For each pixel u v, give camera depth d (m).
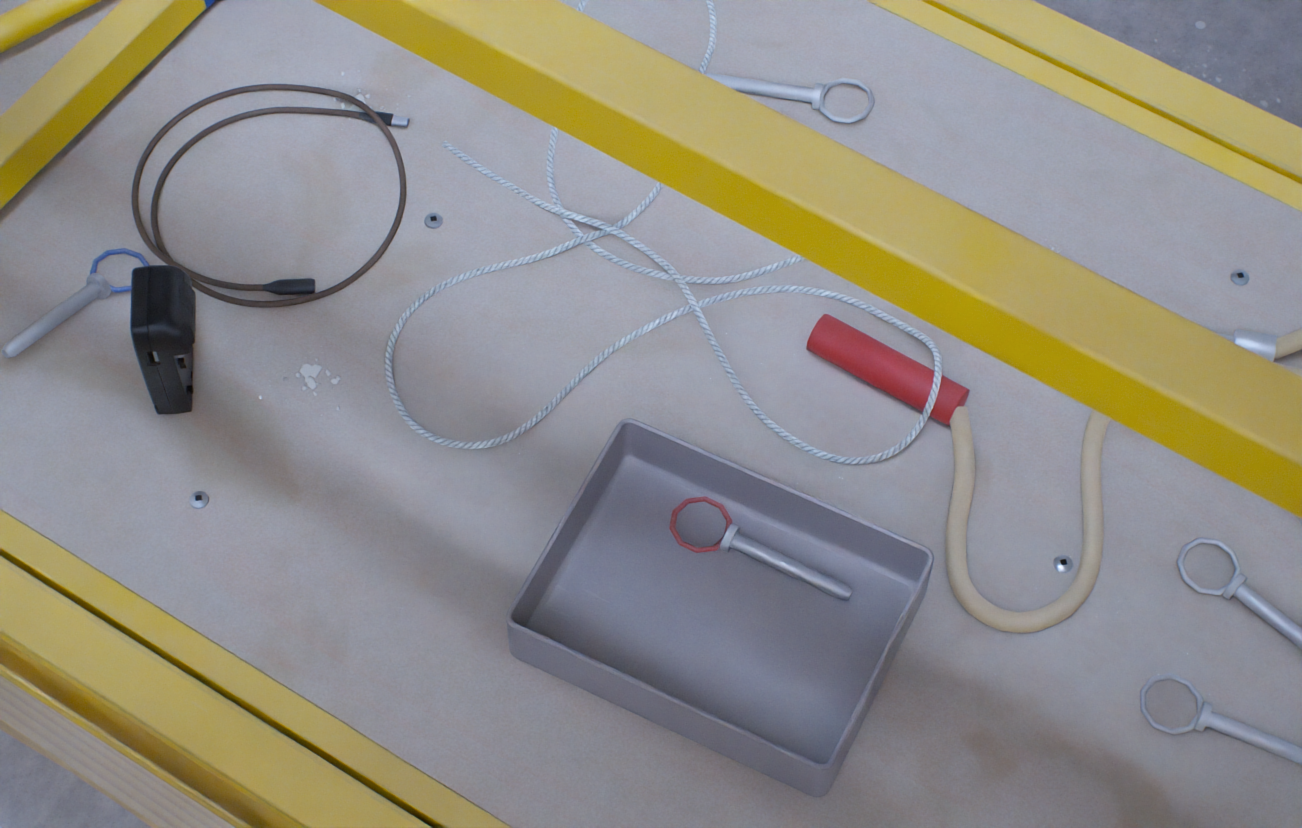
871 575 1.378
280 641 1.357
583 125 0.691
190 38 1.582
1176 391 0.628
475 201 1.516
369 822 1.300
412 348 1.459
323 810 1.304
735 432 1.431
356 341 1.461
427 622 1.364
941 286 0.650
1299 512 0.635
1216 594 1.368
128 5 1.542
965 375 1.453
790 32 1.589
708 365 1.455
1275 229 1.511
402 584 1.376
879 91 1.564
